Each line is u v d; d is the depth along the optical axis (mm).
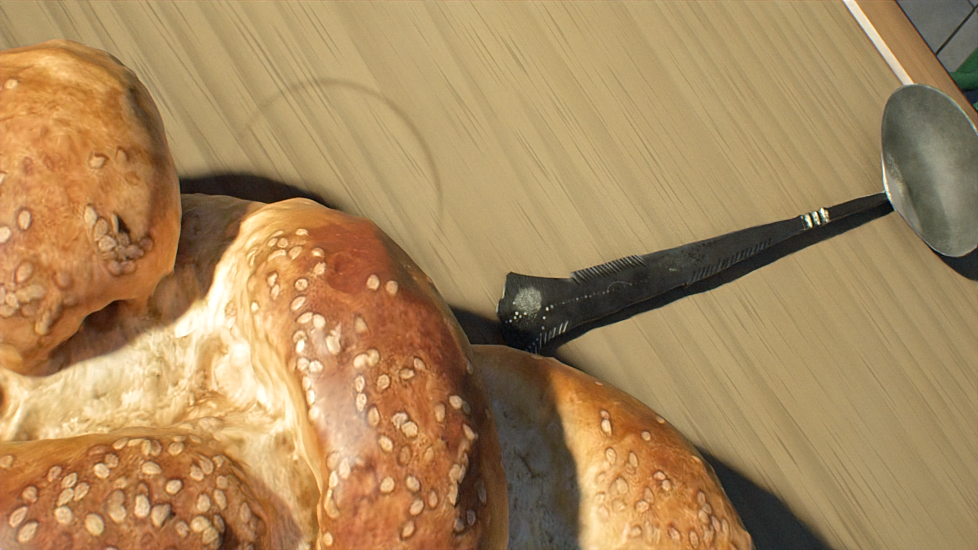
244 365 192
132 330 190
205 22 265
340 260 189
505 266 274
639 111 306
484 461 182
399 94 278
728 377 288
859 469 294
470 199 276
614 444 213
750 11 333
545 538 205
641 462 212
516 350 229
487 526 181
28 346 178
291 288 185
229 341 193
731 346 292
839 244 317
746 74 325
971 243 314
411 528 171
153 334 191
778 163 318
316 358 177
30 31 248
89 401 186
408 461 172
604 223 289
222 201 213
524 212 281
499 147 284
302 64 271
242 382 192
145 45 257
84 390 186
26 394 183
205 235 204
